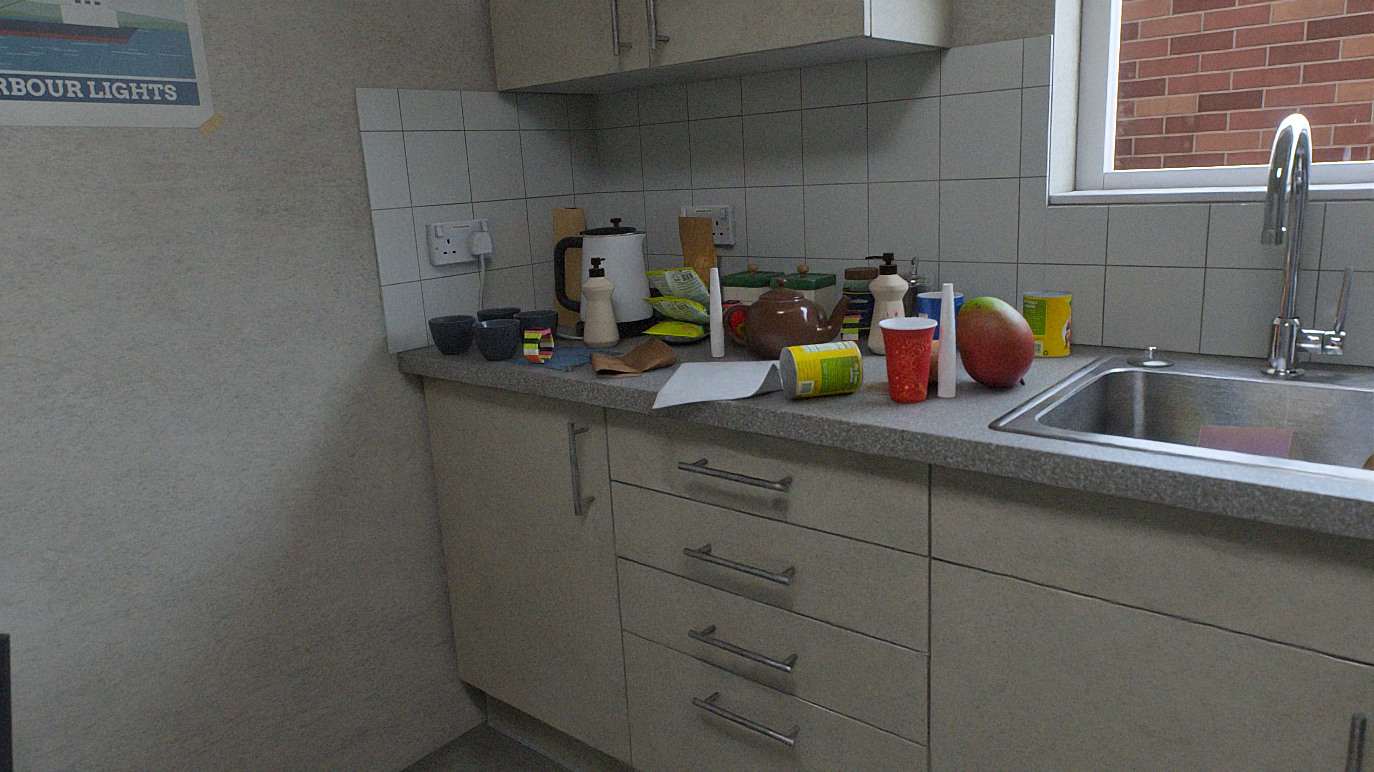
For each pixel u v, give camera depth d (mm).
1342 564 920
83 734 1517
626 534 1607
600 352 1764
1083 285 1580
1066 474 1041
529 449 1735
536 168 2110
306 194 1710
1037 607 1140
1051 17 1532
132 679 1567
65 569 1472
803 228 1919
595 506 1645
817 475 1315
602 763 1902
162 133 1514
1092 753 1133
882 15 1450
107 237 1468
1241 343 1444
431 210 1909
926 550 1225
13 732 1441
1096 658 1105
